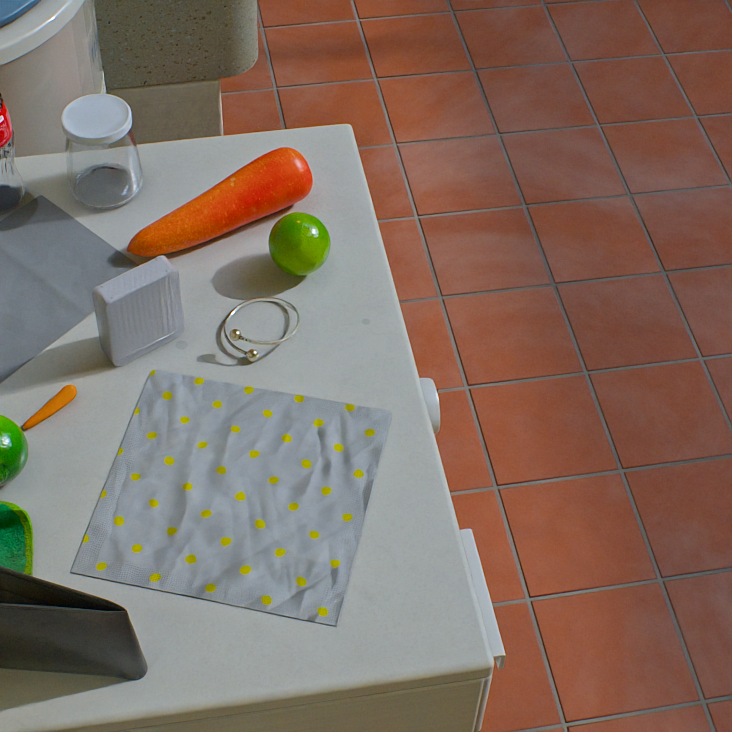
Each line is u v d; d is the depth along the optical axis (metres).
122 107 1.241
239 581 1.029
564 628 1.979
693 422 2.221
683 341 2.331
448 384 2.262
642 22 2.903
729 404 2.246
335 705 0.996
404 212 2.516
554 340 2.327
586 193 2.559
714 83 2.777
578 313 2.367
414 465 1.101
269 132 1.352
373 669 0.986
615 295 2.395
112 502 1.071
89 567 1.034
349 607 1.018
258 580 1.030
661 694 1.914
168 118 1.992
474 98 2.727
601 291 2.401
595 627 1.981
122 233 1.260
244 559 1.041
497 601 2.006
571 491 2.132
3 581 0.945
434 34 2.858
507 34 2.863
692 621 1.989
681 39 2.869
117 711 0.961
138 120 1.986
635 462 2.168
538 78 2.772
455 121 2.681
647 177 2.591
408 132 2.658
